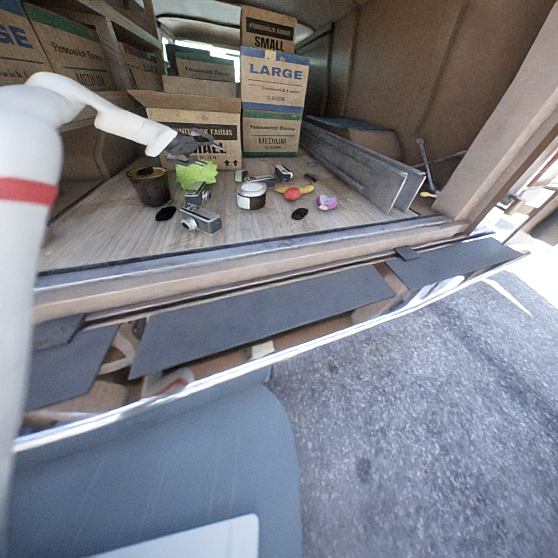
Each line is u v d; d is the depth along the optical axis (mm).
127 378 307
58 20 551
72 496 276
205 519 271
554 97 501
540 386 638
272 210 661
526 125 535
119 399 286
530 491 456
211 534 258
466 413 564
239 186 639
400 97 1220
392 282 524
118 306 395
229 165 943
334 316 427
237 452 323
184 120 775
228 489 293
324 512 408
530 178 607
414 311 463
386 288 501
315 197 778
